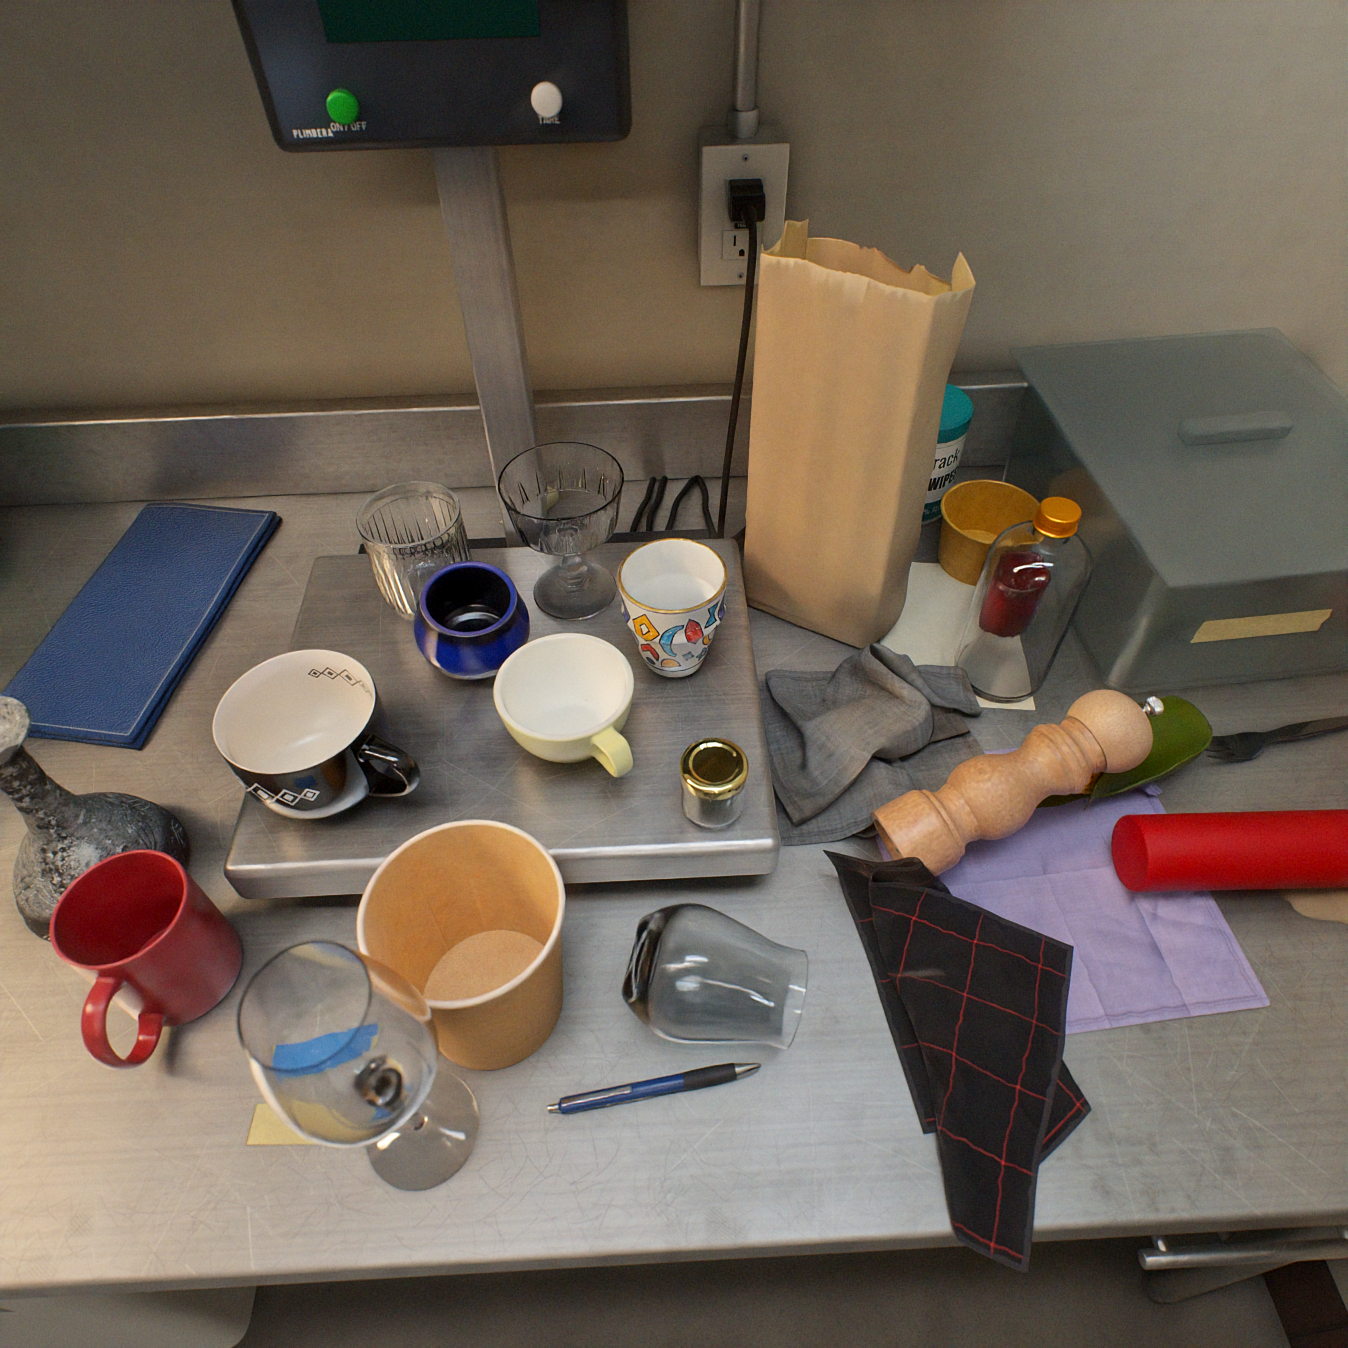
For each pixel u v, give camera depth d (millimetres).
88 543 947
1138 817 660
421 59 532
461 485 992
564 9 517
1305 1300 1179
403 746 687
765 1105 586
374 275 848
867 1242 542
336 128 557
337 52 528
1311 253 873
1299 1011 619
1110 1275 1265
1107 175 810
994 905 671
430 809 651
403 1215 550
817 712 788
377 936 549
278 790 589
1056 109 769
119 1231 547
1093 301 899
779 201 766
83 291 847
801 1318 1239
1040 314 907
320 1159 570
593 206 810
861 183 806
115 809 662
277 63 531
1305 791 731
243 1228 547
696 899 679
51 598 896
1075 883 681
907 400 643
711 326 901
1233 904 670
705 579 708
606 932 664
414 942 605
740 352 757
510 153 775
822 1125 578
